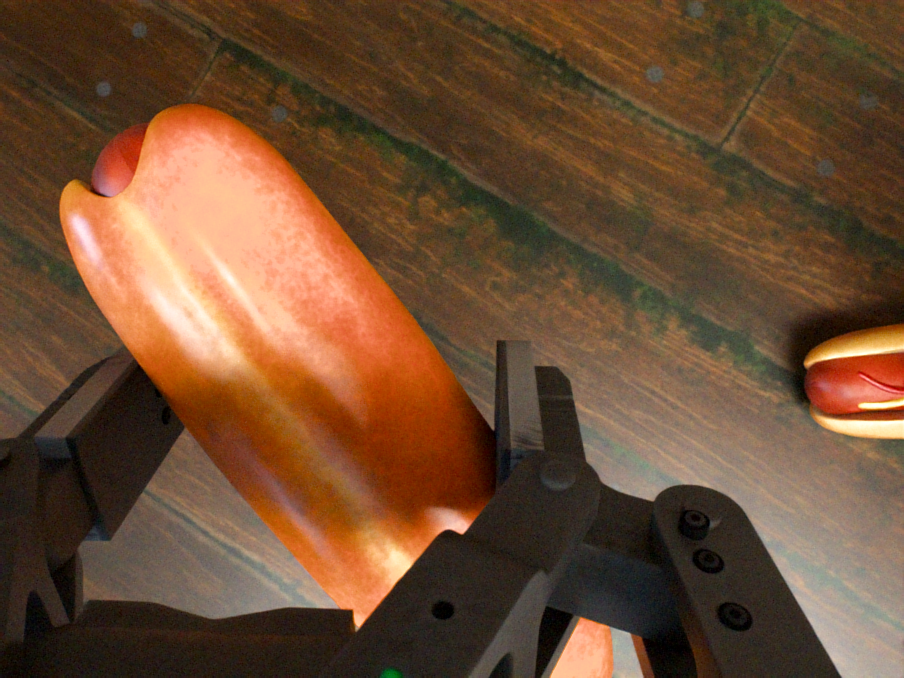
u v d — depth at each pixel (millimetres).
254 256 104
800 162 300
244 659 70
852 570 291
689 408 301
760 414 298
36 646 72
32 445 100
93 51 340
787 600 75
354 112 324
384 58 323
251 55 331
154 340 109
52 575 103
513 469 102
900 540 289
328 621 75
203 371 110
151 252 105
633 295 306
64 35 342
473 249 315
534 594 75
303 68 328
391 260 319
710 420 300
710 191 304
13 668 66
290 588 318
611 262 307
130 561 327
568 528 85
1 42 346
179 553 324
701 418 300
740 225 302
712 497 90
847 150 298
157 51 337
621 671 299
